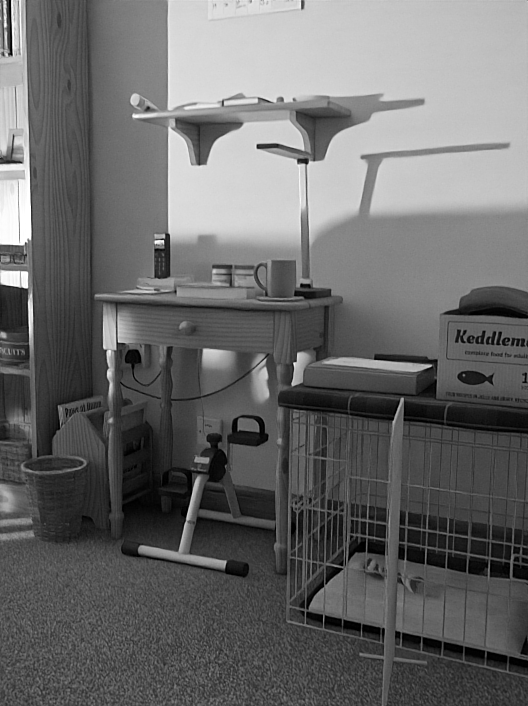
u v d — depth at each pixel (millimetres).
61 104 2458
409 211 2193
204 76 2413
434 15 2105
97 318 2687
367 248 2257
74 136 2523
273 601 1936
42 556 2194
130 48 2512
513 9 2021
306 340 2133
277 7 2281
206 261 2483
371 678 1596
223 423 2524
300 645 1724
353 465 2351
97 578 2055
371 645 1728
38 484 2258
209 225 2464
